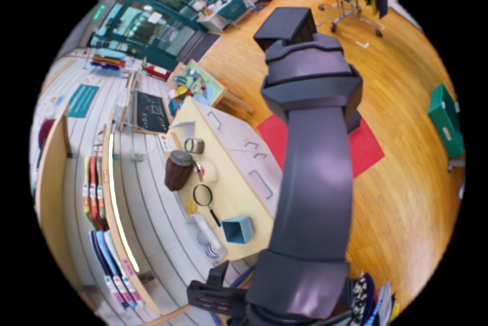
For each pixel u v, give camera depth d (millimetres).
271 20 779
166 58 2018
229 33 1620
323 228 51
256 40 920
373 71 678
